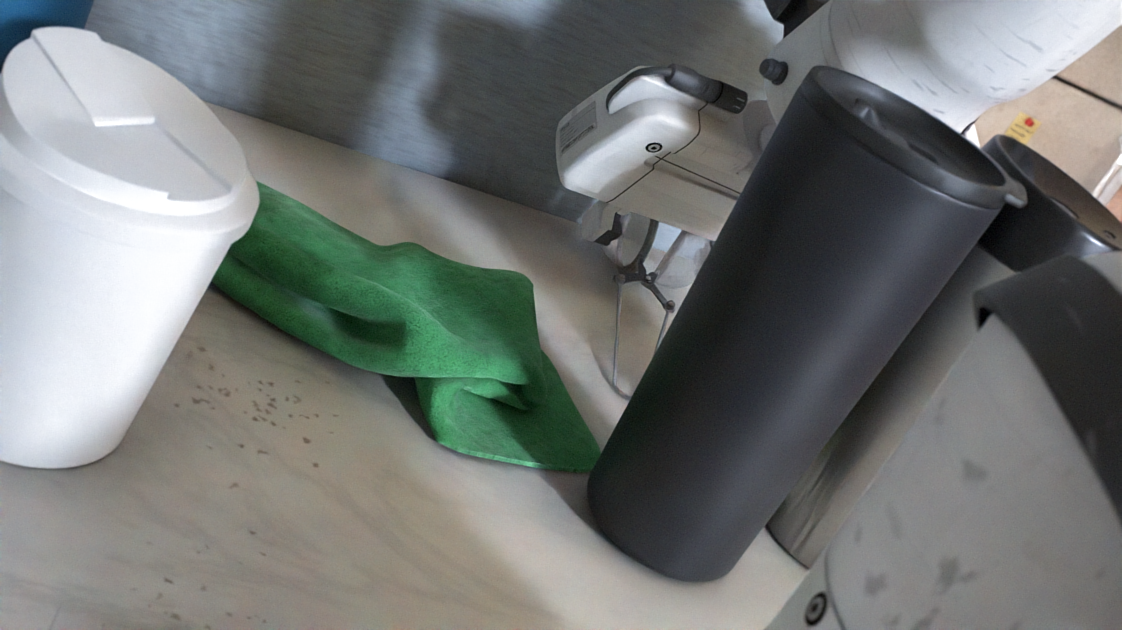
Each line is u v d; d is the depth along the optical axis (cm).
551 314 71.3
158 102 43.8
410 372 56.8
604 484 55.9
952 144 53.4
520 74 77.7
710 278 52.2
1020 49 58.0
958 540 28.2
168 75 45.2
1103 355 26.8
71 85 41.5
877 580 30.0
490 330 60.1
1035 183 58.1
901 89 61.6
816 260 48.8
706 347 51.9
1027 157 59.3
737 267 50.9
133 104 42.9
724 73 81.1
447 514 52.5
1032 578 26.9
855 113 50.3
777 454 52.4
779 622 33.4
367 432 54.6
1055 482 26.7
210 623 42.1
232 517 46.7
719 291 51.5
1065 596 26.5
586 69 78.6
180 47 71.7
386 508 51.1
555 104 79.3
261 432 51.4
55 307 40.5
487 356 57.9
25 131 39.0
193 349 53.7
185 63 72.2
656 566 55.0
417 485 53.2
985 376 29.0
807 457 53.5
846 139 47.5
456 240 73.3
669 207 72.2
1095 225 57.0
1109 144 409.1
